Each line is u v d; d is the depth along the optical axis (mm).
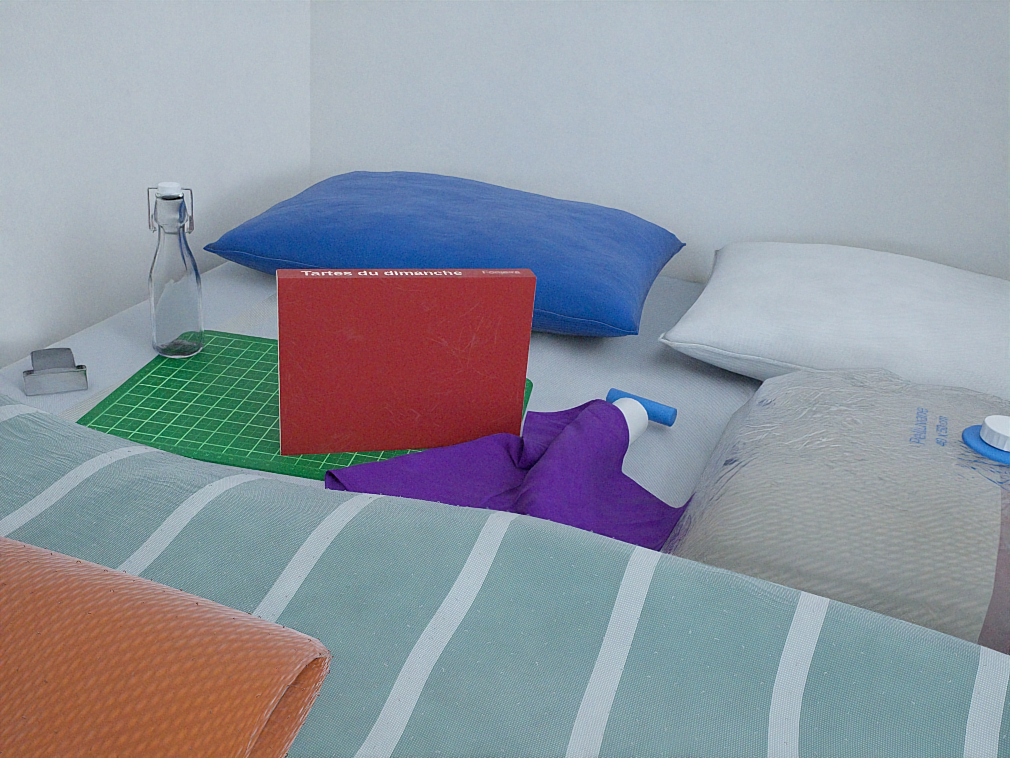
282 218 1345
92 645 533
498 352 971
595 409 1025
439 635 656
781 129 1483
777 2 1415
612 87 1547
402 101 1681
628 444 1001
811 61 1431
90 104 1234
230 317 1280
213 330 1228
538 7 1538
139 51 1297
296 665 555
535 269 1240
